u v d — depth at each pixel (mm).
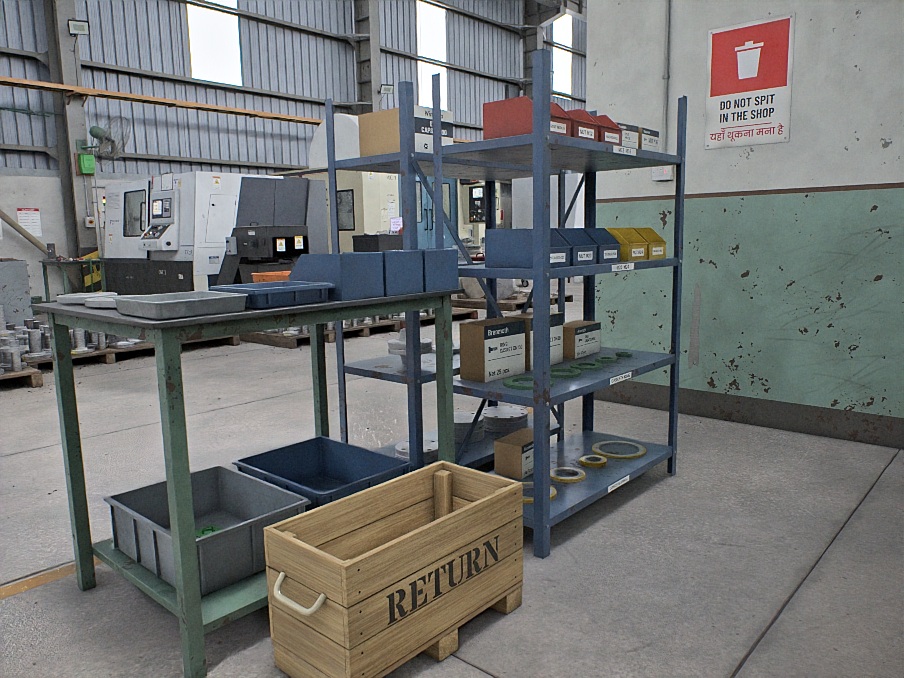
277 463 2447
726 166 3544
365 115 2586
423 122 2461
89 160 10137
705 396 3775
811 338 3378
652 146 2668
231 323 1599
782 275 3430
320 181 8922
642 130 2589
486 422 3189
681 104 2697
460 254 2999
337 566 1421
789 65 3284
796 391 3456
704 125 3592
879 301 3163
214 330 1568
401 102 2337
